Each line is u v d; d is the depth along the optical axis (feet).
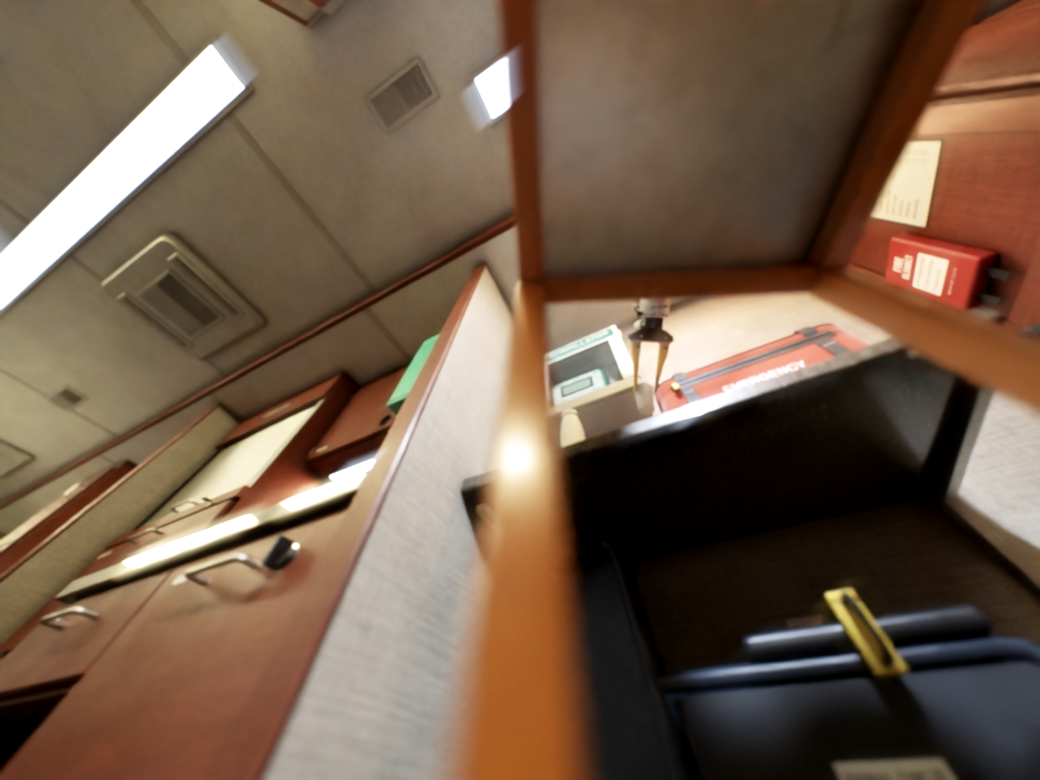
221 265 5.242
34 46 3.774
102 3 3.575
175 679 1.295
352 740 1.051
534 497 0.449
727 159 1.062
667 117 1.000
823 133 1.022
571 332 5.375
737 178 1.093
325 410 5.155
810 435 1.762
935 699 1.169
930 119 2.471
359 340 5.478
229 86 3.911
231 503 3.670
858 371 1.515
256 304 5.631
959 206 2.530
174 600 1.744
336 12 3.608
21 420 7.269
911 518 2.051
